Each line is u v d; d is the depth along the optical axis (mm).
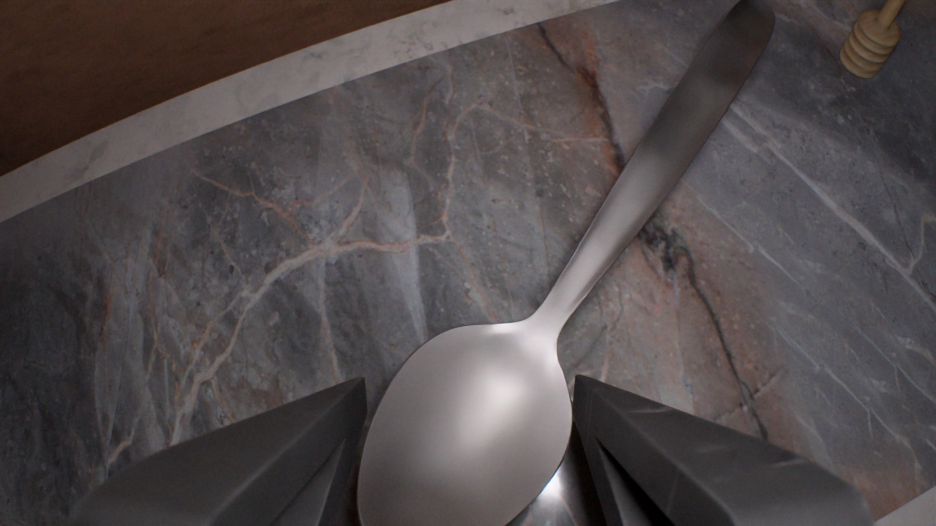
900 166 226
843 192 223
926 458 182
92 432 210
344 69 266
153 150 259
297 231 235
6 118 296
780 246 217
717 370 202
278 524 109
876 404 192
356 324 219
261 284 228
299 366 214
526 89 252
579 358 208
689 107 165
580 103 247
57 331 227
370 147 247
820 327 204
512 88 252
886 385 194
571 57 257
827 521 67
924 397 190
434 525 127
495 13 272
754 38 171
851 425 190
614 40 259
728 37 171
